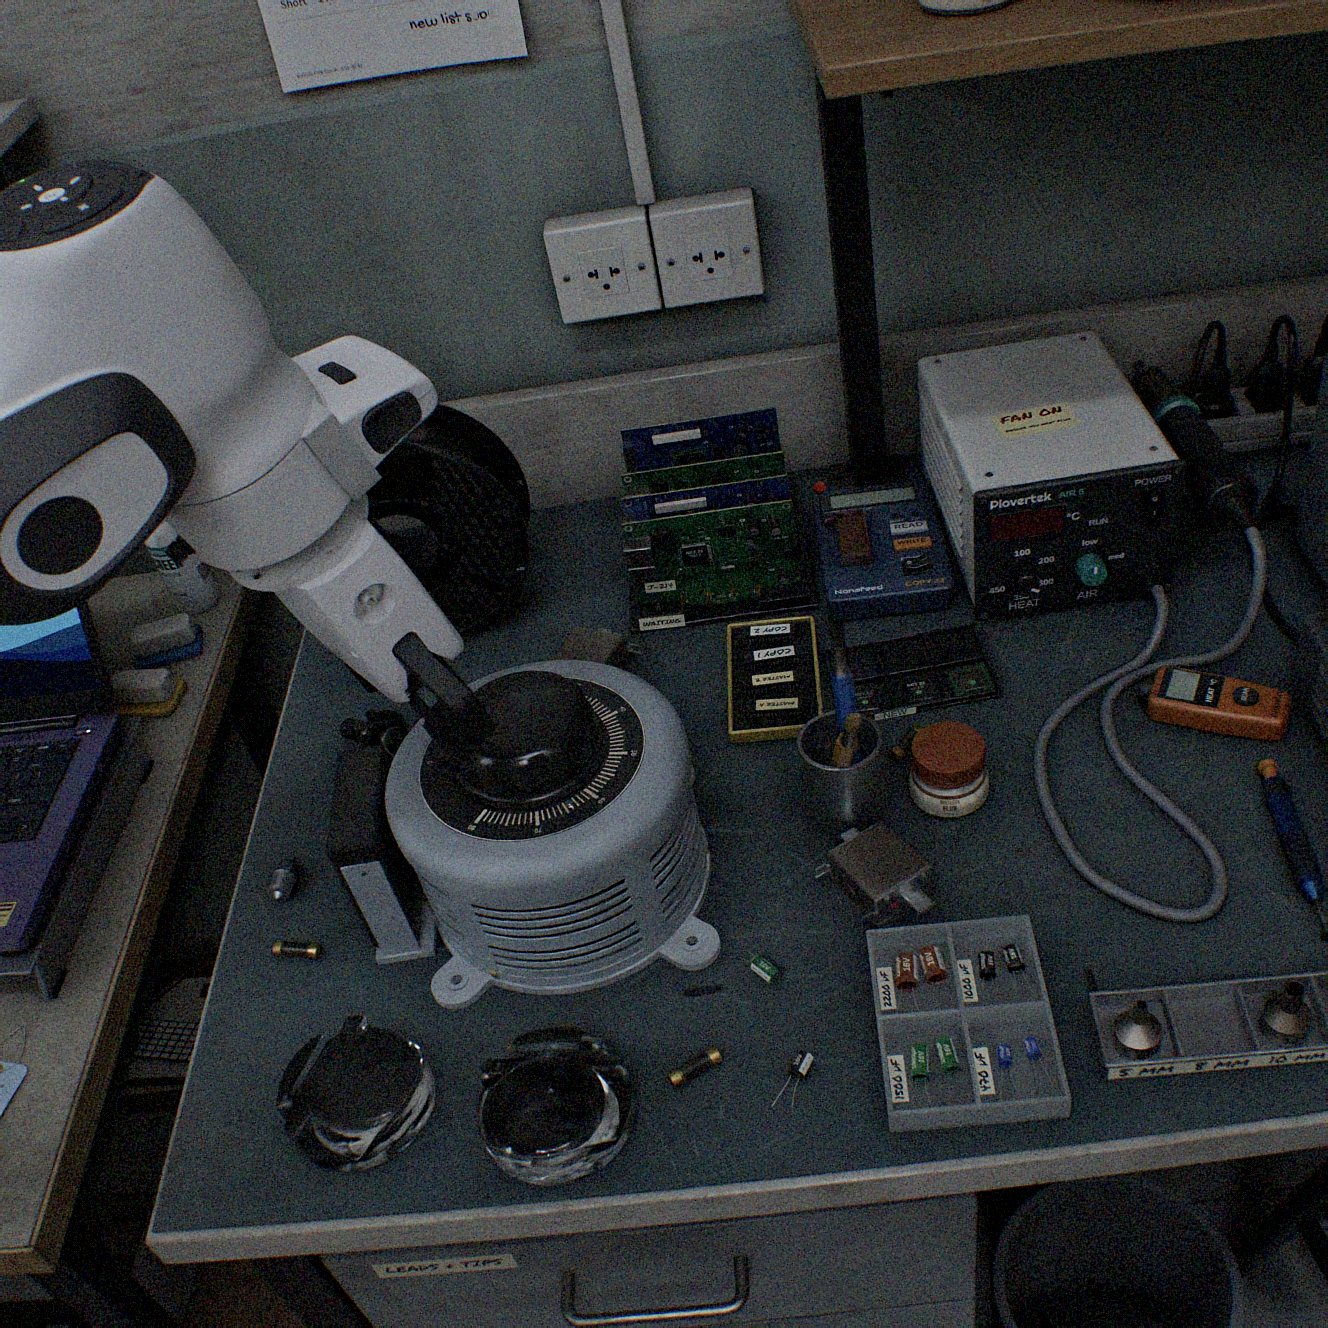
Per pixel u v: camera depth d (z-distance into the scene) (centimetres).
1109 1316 135.0
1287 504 106.0
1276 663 95.2
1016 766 91.8
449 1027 82.9
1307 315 113.5
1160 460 94.8
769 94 103.5
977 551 98.0
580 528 121.3
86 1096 86.1
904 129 105.5
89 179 48.8
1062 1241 127.5
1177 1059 71.9
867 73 69.2
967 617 104.1
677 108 104.0
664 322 116.2
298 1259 82.9
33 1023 90.5
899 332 117.4
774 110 104.3
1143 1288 131.3
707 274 110.1
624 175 107.5
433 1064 81.0
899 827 89.4
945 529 110.4
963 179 108.3
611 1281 85.0
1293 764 88.0
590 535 120.2
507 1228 74.1
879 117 104.8
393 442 61.4
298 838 97.3
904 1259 84.2
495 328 116.1
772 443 114.3
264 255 111.0
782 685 99.3
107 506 49.8
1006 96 103.9
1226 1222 140.8
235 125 103.6
